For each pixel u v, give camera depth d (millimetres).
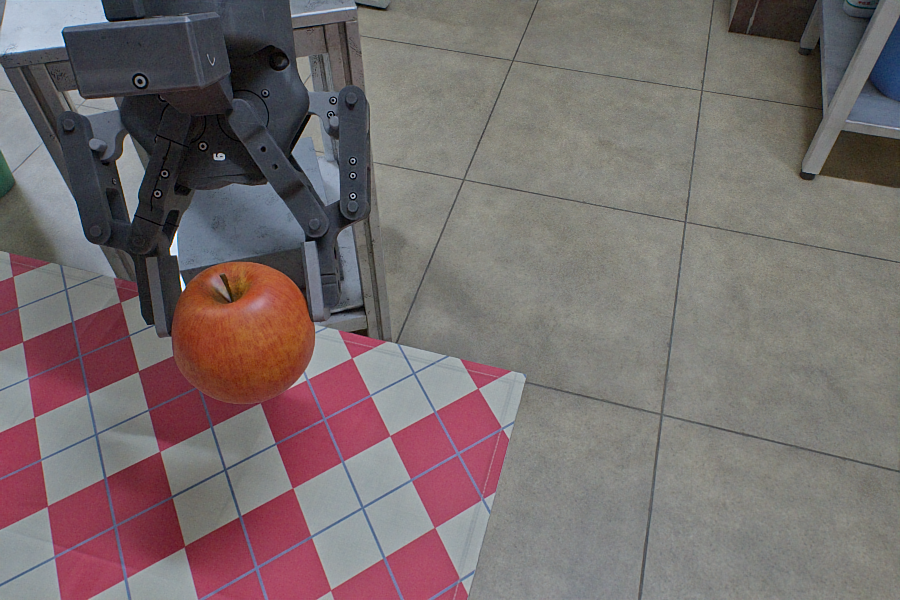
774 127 1809
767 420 1291
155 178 325
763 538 1158
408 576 404
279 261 1217
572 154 1745
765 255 1539
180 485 438
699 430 1278
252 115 321
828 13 1819
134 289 534
